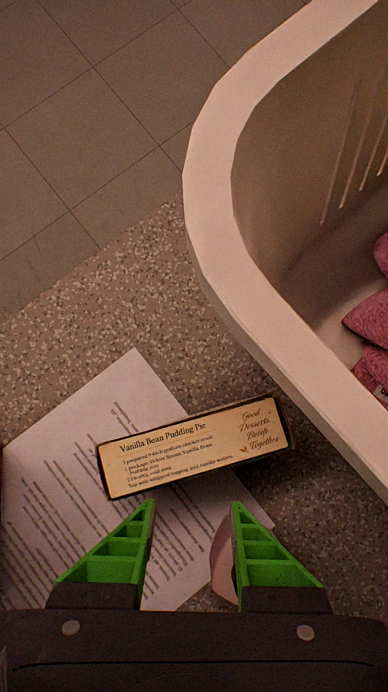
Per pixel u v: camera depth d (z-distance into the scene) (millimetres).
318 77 207
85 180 1341
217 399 372
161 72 1391
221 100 188
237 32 1415
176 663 149
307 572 199
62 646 154
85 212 1328
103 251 385
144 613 168
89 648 153
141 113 1372
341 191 339
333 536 360
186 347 376
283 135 223
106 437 365
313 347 176
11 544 353
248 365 376
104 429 365
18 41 1393
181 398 371
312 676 147
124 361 373
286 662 151
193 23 1415
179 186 1346
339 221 388
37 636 157
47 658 149
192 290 383
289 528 360
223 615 168
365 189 375
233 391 373
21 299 1291
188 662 150
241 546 216
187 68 1395
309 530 360
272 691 142
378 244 350
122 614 167
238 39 1412
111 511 358
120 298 380
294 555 358
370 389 366
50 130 1358
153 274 384
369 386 367
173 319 379
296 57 191
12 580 349
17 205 1326
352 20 194
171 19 1415
